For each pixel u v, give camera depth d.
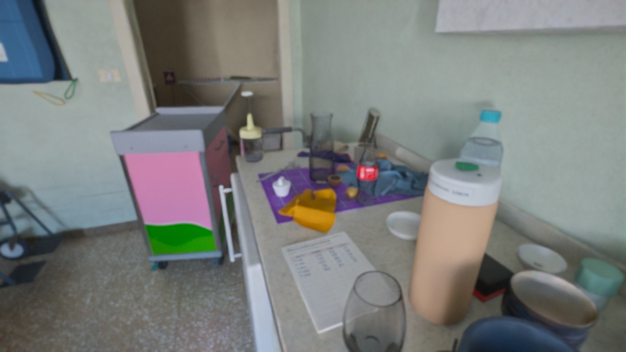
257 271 0.651
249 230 0.766
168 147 1.455
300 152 1.095
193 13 3.263
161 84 3.428
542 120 0.600
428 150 0.946
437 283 0.422
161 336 1.412
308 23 1.883
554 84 0.570
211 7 3.297
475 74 0.738
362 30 1.243
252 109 3.883
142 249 1.999
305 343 0.423
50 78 1.621
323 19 1.635
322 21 1.653
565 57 0.546
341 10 1.406
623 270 0.493
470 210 0.364
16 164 1.826
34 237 2.014
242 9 3.403
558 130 0.574
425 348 0.417
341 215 0.734
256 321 0.711
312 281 0.527
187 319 1.498
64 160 1.903
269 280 0.534
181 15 3.234
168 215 1.627
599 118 0.509
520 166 0.658
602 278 0.447
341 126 1.599
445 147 0.872
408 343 0.424
